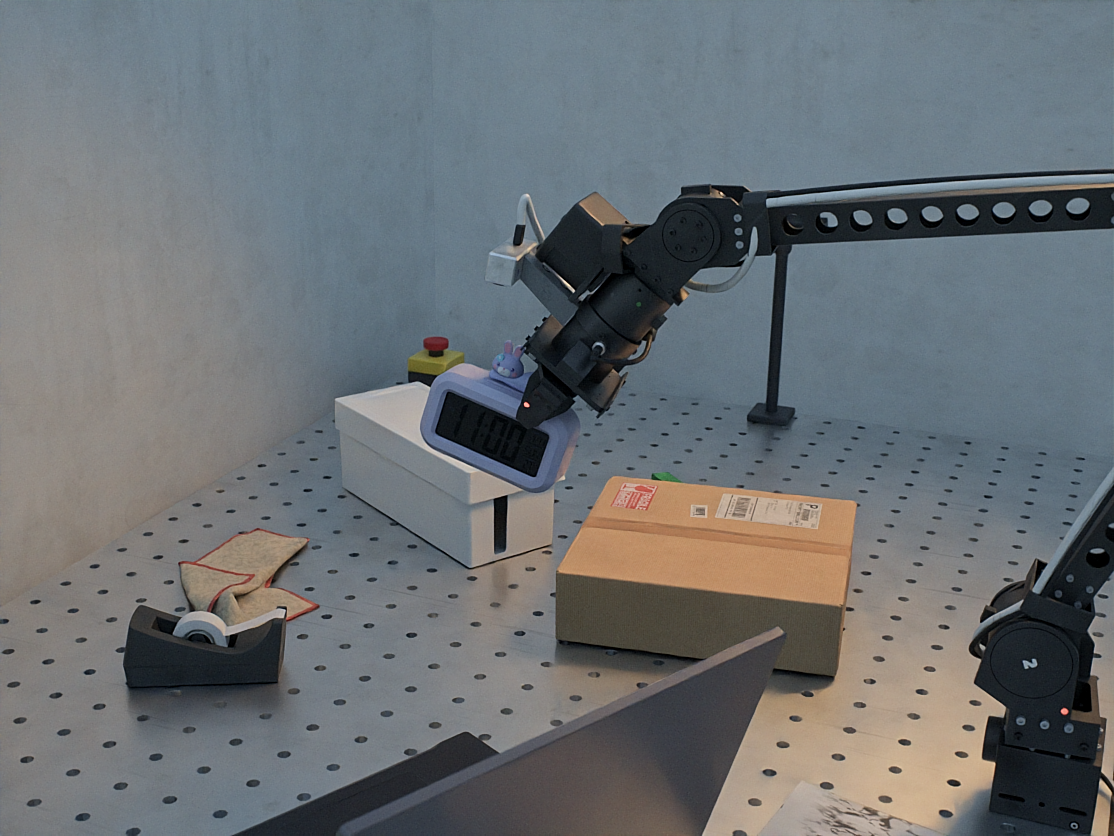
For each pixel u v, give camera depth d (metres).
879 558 1.739
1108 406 2.220
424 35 2.439
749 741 1.356
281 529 1.796
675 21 2.296
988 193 1.116
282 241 2.124
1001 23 2.112
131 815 1.234
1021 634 1.191
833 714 1.403
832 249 2.311
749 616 1.466
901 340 2.313
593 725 0.883
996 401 2.284
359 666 1.478
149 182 1.823
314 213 2.195
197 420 1.991
